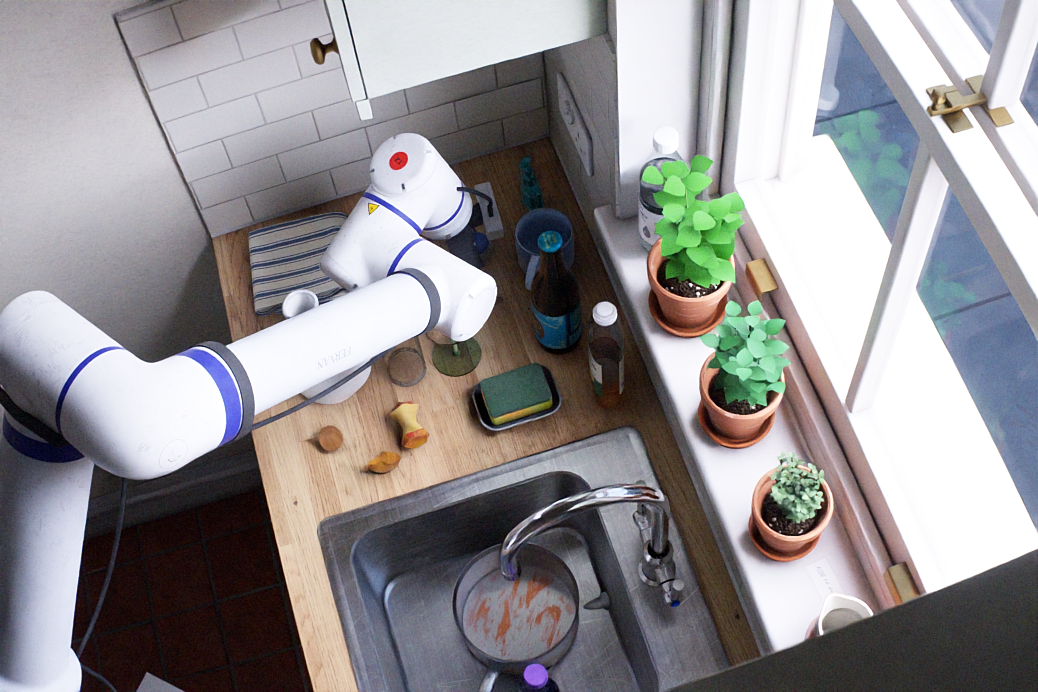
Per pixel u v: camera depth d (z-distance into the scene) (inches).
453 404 75.14
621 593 70.35
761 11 55.18
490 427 73.21
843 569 60.13
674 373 66.29
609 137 66.71
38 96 67.56
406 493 72.30
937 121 40.56
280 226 80.81
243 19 67.91
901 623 14.49
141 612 107.41
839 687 14.16
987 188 39.04
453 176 71.66
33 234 76.99
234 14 67.37
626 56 59.92
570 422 74.02
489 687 69.62
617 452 72.73
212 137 75.01
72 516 54.70
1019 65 38.85
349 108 76.86
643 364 75.62
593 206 77.64
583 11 58.85
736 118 62.05
